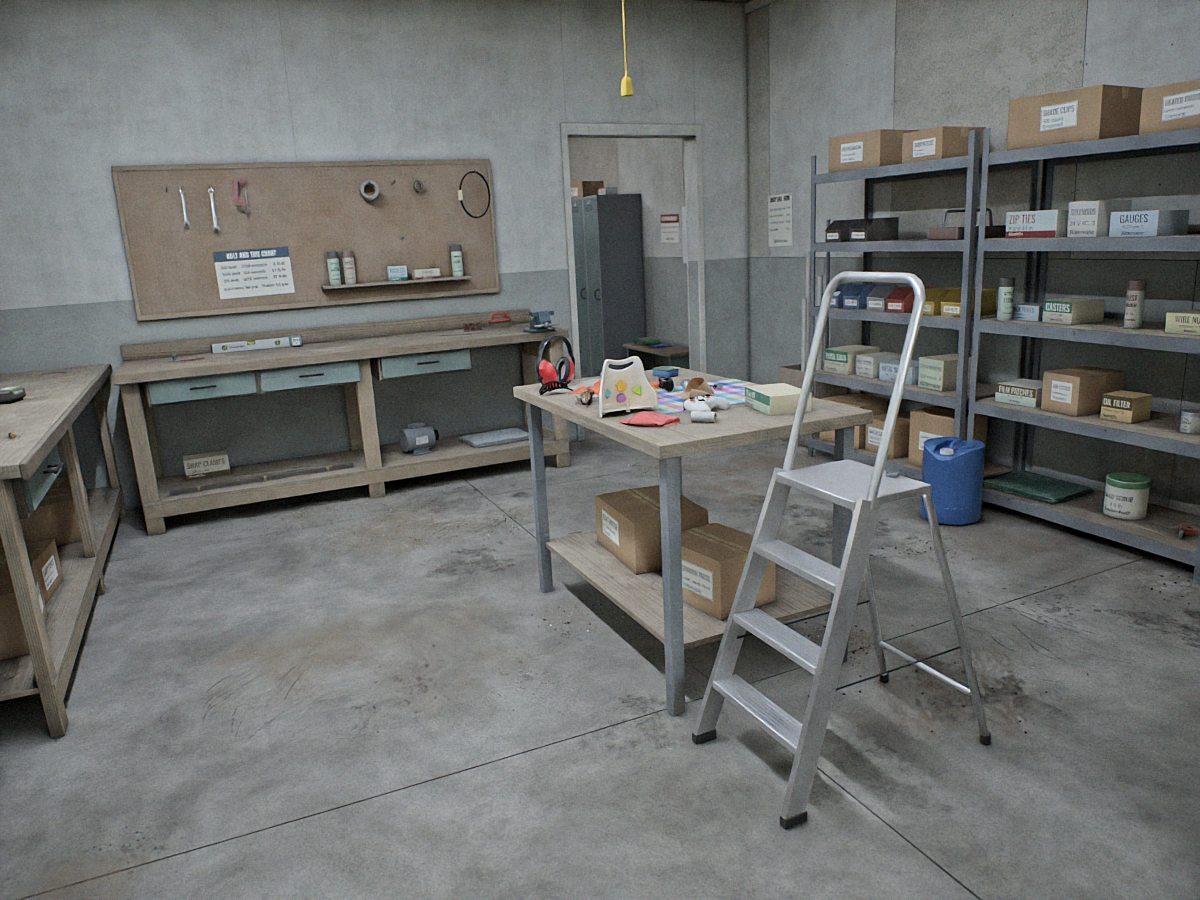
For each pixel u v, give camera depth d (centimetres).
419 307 545.1
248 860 202.1
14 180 439.0
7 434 281.5
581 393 292.8
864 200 517.6
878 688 265.1
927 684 265.7
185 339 490.3
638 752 238.7
